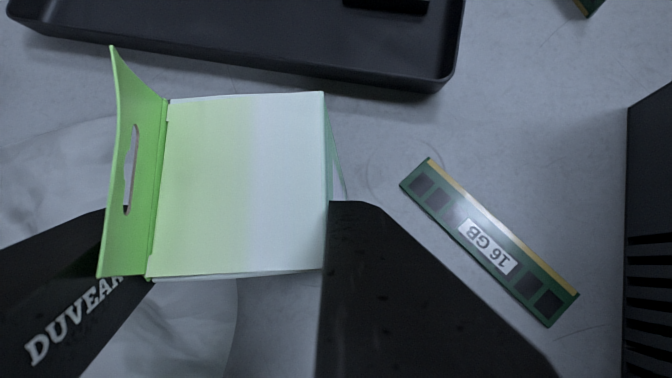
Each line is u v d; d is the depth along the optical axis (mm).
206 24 297
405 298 63
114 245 84
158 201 108
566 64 268
